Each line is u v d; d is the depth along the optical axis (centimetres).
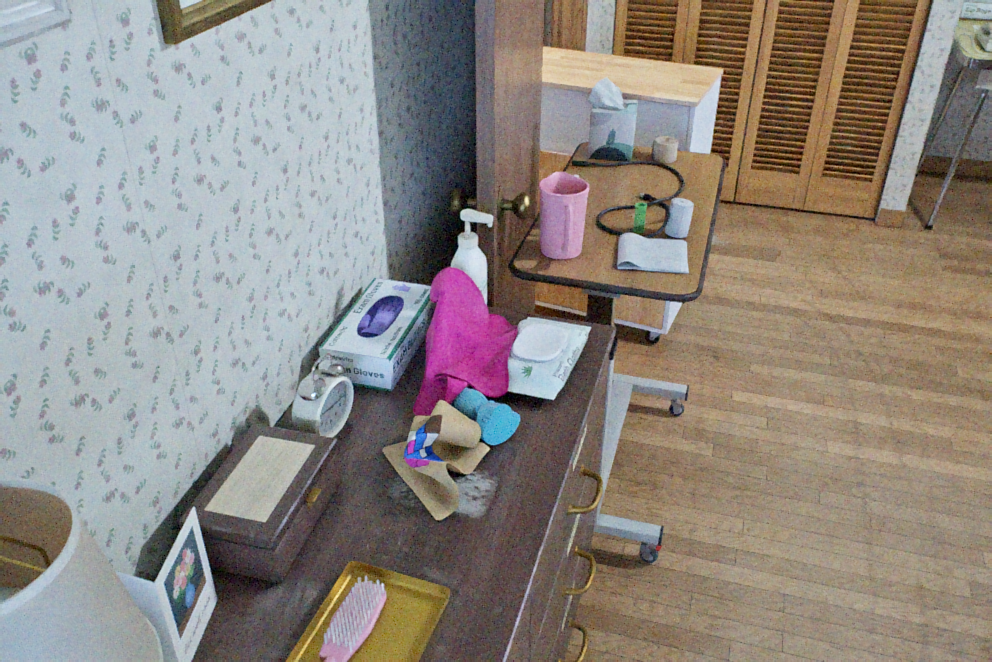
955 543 225.2
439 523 120.8
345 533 119.2
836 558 220.8
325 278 149.4
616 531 215.4
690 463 250.4
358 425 138.5
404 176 177.6
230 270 120.0
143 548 110.6
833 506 236.2
